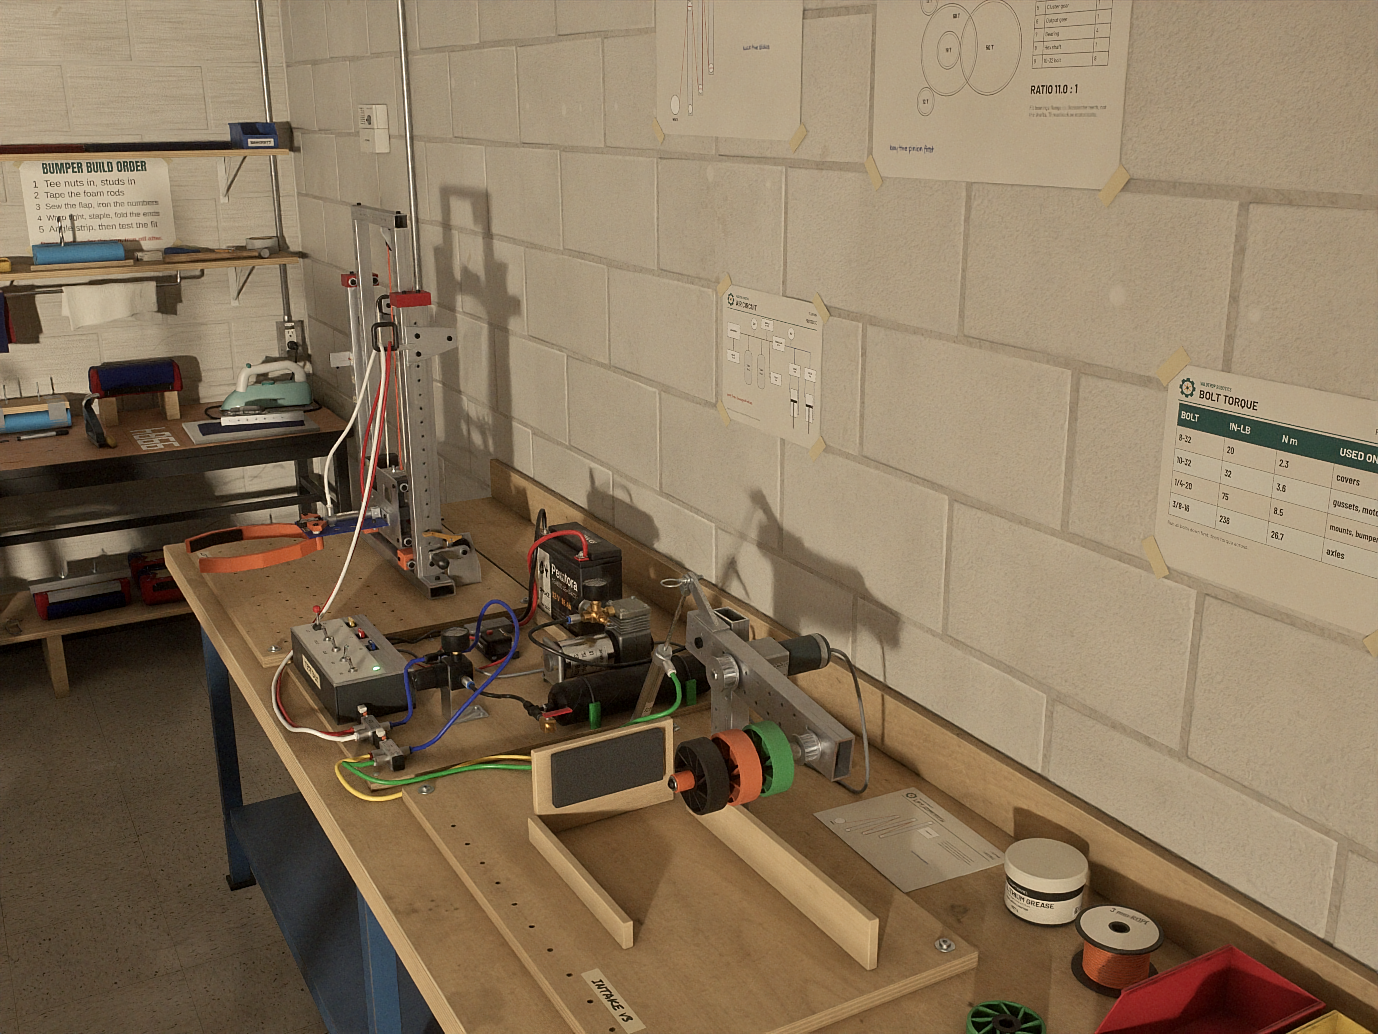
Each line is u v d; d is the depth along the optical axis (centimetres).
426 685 196.5
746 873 159.6
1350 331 122.7
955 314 169.4
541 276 280.4
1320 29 120.8
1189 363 138.9
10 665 426.5
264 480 465.4
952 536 176.4
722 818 165.4
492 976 144.2
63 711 394.1
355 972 242.8
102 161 415.8
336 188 403.7
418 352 239.5
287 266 451.2
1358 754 128.4
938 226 169.7
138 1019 261.6
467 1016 137.9
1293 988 130.3
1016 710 170.4
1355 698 127.8
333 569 263.9
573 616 209.4
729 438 222.9
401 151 346.7
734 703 166.5
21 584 435.3
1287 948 136.0
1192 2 132.1
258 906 298.2
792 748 142.9
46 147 387.9
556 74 259.8
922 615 184.4
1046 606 162.8
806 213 194.3
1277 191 127.3
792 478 207.9
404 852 168.0
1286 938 135.9
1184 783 147.9
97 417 394.1
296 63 422.9
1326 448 126.2
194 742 374.7
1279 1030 124.6
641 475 253.4
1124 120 141.6
